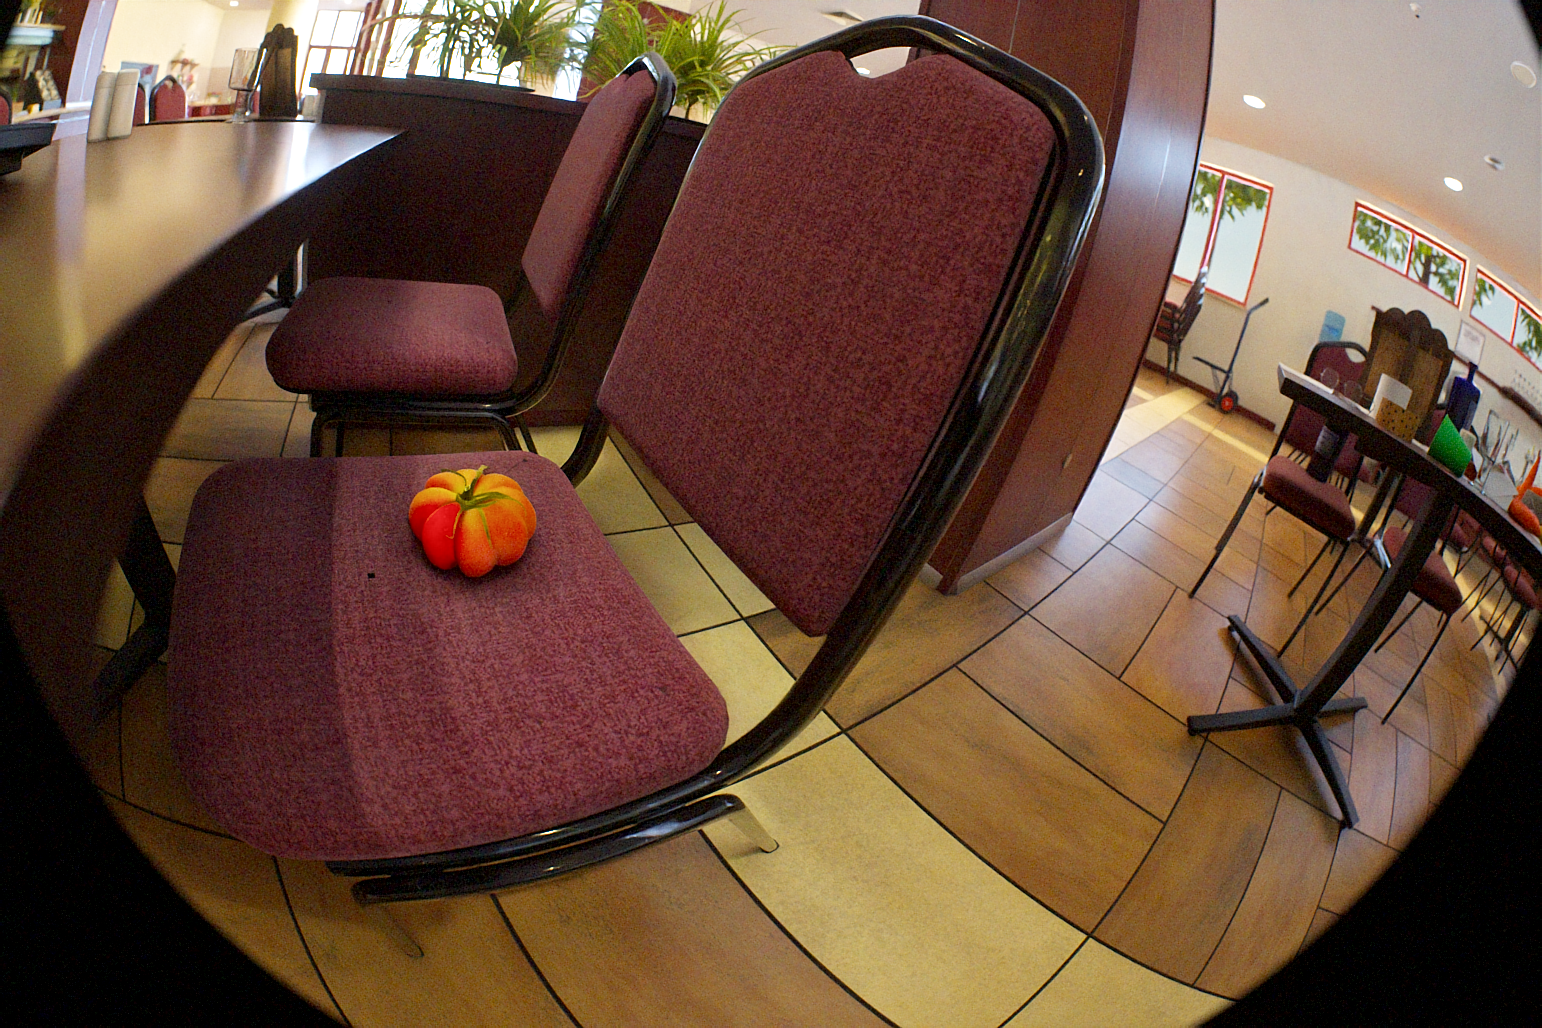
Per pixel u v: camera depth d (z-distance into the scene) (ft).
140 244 0.180
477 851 0.567
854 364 1.087
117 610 0.847
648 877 1.325
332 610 0.778
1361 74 4.930
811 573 1.045
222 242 0.249
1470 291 5.409
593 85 11.915
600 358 4.646
